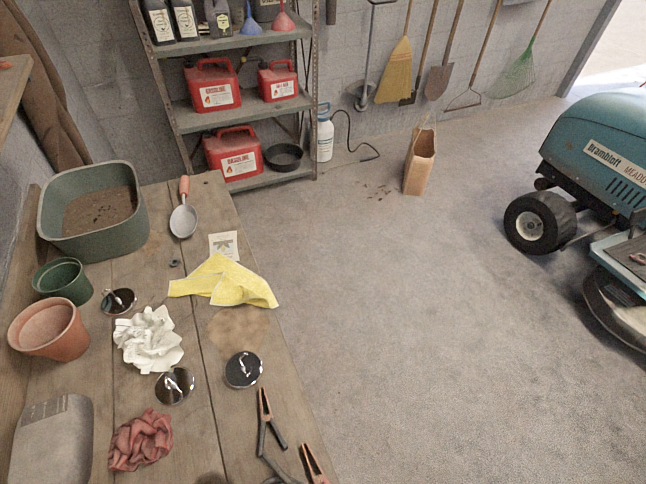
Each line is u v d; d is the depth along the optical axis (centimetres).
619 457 136.3
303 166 251.7
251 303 81.0
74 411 60.5
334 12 203.7
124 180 104.6
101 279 87.1
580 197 193.0
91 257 88.0
